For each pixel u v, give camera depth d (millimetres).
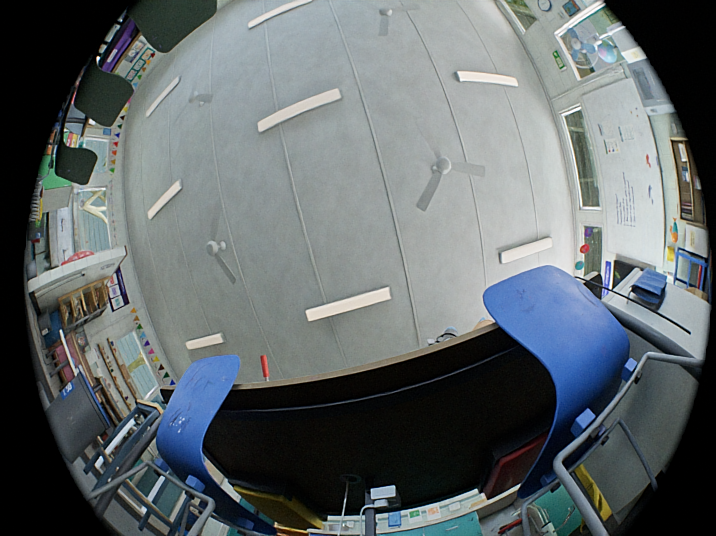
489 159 2274
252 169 2312
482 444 505
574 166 2032
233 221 2477
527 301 381
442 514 1286
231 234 2521
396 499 420
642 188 727
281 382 442
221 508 284
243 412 447
